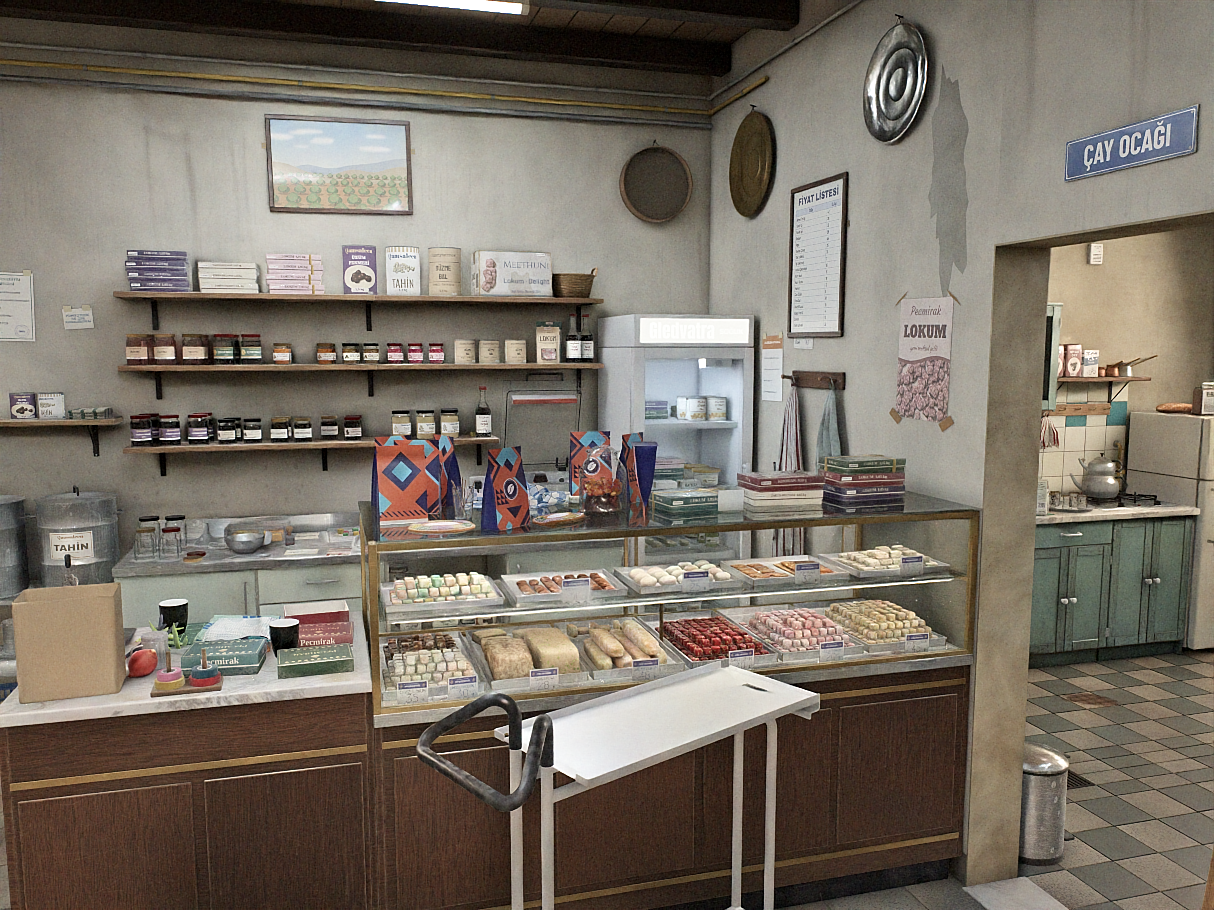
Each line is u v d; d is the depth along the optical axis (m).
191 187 4.390
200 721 2.471
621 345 4.570
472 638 3.229
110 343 4.369
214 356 4.293
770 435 4.488
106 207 4.303
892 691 3.040
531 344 4.906
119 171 4.302
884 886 3.169
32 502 4.353
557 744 2.132
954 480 3.177
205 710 2.471
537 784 2.739
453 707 2.643
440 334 4.774
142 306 4.389
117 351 4.381
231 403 4.540
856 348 3.736
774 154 4.353
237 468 4.580
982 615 3.083
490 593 2.744
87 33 4.207
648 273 5.036
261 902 2.559
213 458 4.545
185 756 2.470
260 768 2.526
